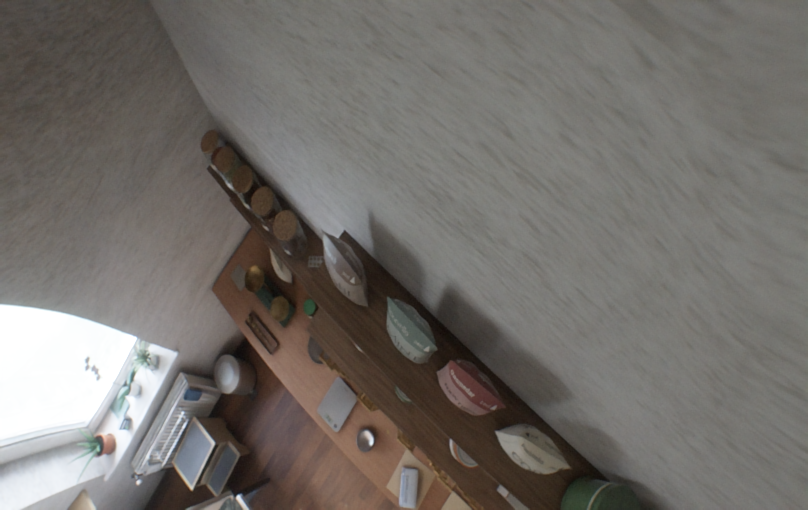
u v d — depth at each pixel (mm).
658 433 452
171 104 1249
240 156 1624
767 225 172
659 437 457
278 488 2578
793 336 206
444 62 314
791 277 182
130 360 1936
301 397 1946
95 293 1242
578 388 586
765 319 210
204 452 2190
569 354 526
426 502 1780
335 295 1004
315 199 1075
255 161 1420
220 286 2133
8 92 767
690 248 225
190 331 2125
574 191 301
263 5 463
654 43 160
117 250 1285
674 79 163
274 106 753
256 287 1999
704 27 138
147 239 1452
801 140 143
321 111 592
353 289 821
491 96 302
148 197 1353
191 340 2177
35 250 955
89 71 868
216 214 1883
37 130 831
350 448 1867
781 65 132
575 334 470
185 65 1194
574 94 234
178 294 1857
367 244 984
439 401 920
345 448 1867
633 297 322
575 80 225
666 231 237
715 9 132
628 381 433
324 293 1006
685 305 263
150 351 1880
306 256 1474
